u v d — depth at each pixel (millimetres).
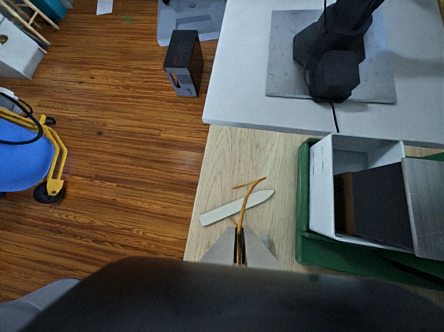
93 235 1129
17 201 1250
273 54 468
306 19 493
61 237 1144
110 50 1613
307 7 523
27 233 1174
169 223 1106
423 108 398
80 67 1585
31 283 1078
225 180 271
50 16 1805
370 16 372
